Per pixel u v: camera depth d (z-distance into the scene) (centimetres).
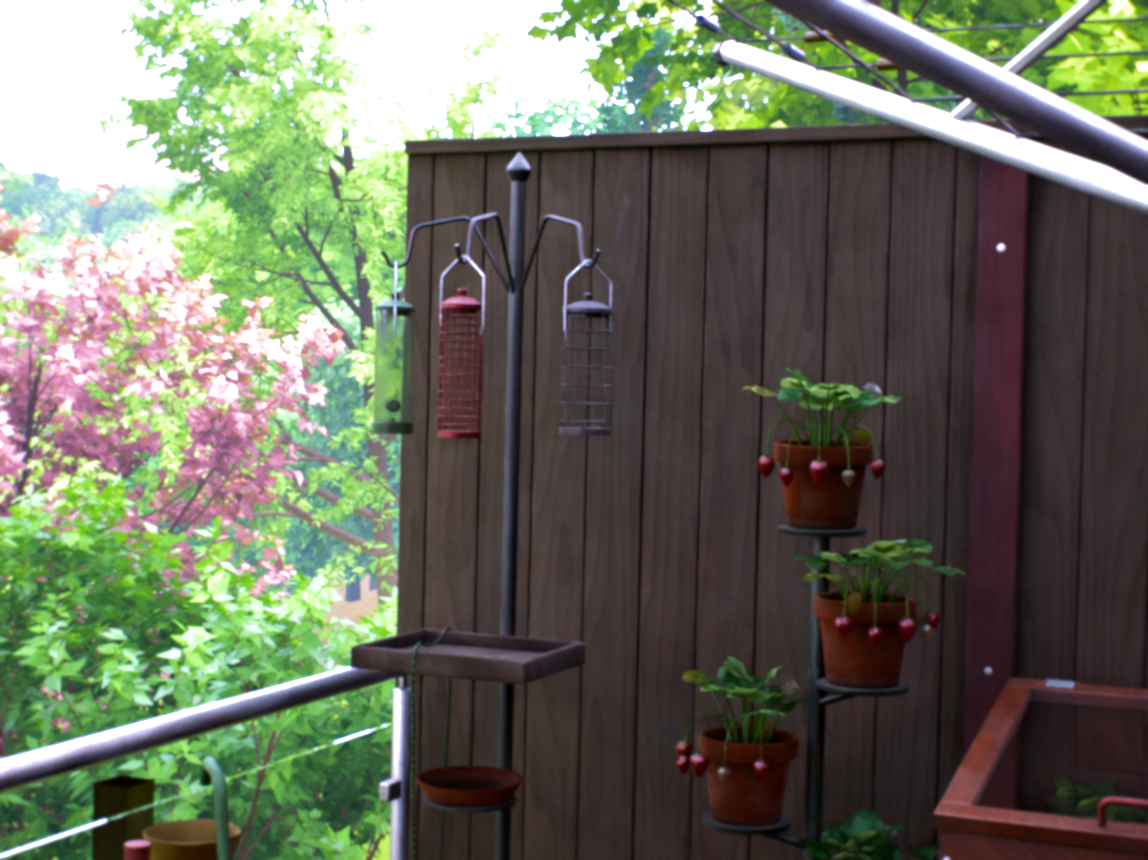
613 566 310.2
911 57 102.5
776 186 298.1
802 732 297.5
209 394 1744.3
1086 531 279.1
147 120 2170.5
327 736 649.6
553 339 314.3
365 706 634.6
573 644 285.2
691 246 304.1
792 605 297.8
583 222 311.8
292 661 632.3
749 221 299.8
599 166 310.5
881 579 263.8
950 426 287.2
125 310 1831.7
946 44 103.3
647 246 307.3
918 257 288.9
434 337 323.5
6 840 650.5
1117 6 630.4
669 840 306.9
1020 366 280.2
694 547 304.6
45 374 1860.4
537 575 316.0
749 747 261.3
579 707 313.2
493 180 318.5
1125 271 276.4
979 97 104.8
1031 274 282.0
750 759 261.4
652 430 307.2
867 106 177.2
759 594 300.0
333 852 624.3
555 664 277.0
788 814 298.6
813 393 267.4
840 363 294.1
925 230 288.4
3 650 696.4
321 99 1732.1
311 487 2048.7
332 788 643.8
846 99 181.0
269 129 1824.7
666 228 305.8
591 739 312.2
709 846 303.9
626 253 308.6
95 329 1824.2
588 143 309.6
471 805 277.8
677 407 305.4
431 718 324.6
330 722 640.0
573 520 313.2
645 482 307.8
